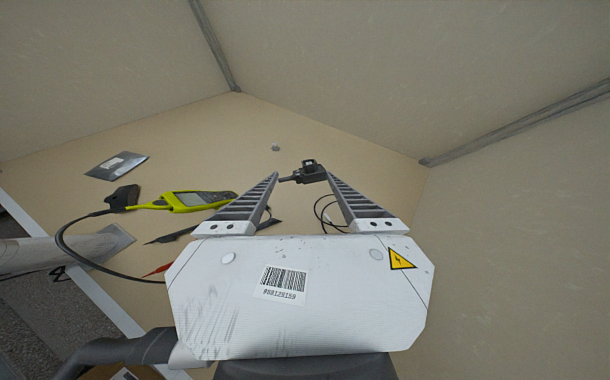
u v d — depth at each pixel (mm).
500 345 175
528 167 301
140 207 237
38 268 265
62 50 413
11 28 350
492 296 210
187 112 707
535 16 257
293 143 648
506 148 383
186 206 283
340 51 447
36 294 747
